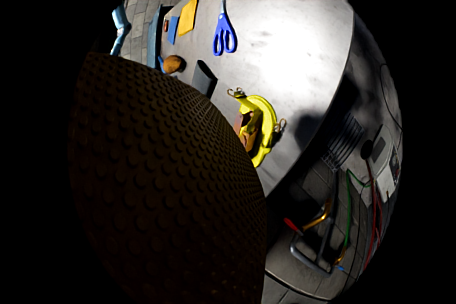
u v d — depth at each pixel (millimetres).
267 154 250
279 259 267
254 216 50
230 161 63
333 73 95
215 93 300
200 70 261
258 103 210
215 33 199
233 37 178
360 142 493
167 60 342
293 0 68
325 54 91
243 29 162
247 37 167
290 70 146
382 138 207
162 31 441
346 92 492
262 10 115
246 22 149
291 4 76
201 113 60
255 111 199
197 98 68
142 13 417
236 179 55
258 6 114
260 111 211
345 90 493
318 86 124
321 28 71
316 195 477
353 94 441
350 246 225
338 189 532
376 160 253
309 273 204
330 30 61
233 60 215
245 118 225
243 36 171
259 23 136
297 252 252
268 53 158
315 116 146
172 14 292
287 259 265
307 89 139
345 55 64
